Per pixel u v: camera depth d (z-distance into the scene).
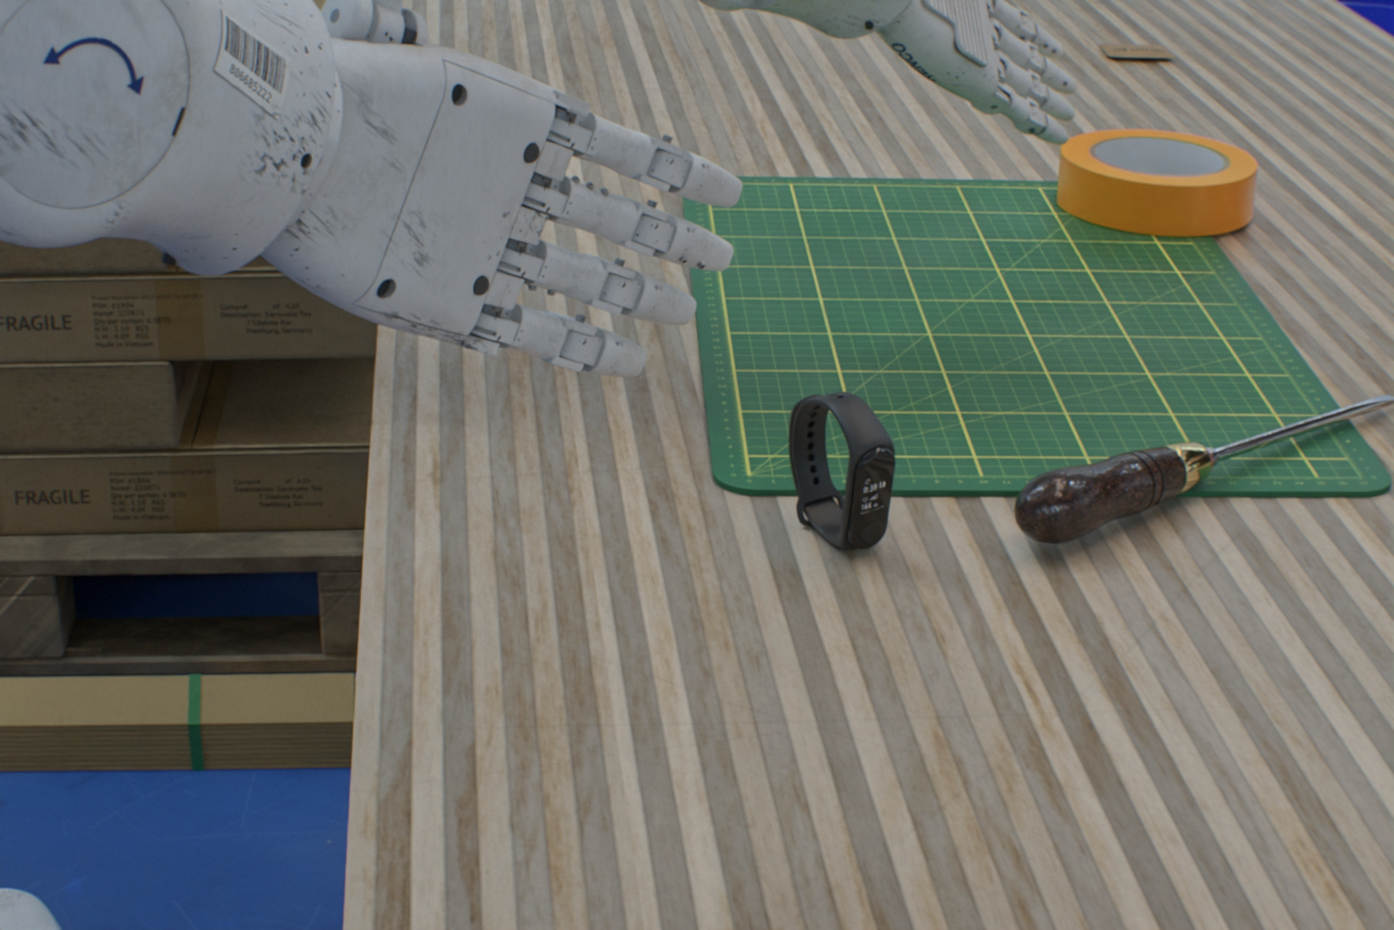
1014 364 1.110
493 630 0.860
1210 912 0.700
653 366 1.106
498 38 1.706
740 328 1.147
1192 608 0.886
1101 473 0.931
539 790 0.759
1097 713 0.811
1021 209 1.336
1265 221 1.340
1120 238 1.292
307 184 0.569
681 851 0.728
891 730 0.799
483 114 0.631
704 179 0.711
